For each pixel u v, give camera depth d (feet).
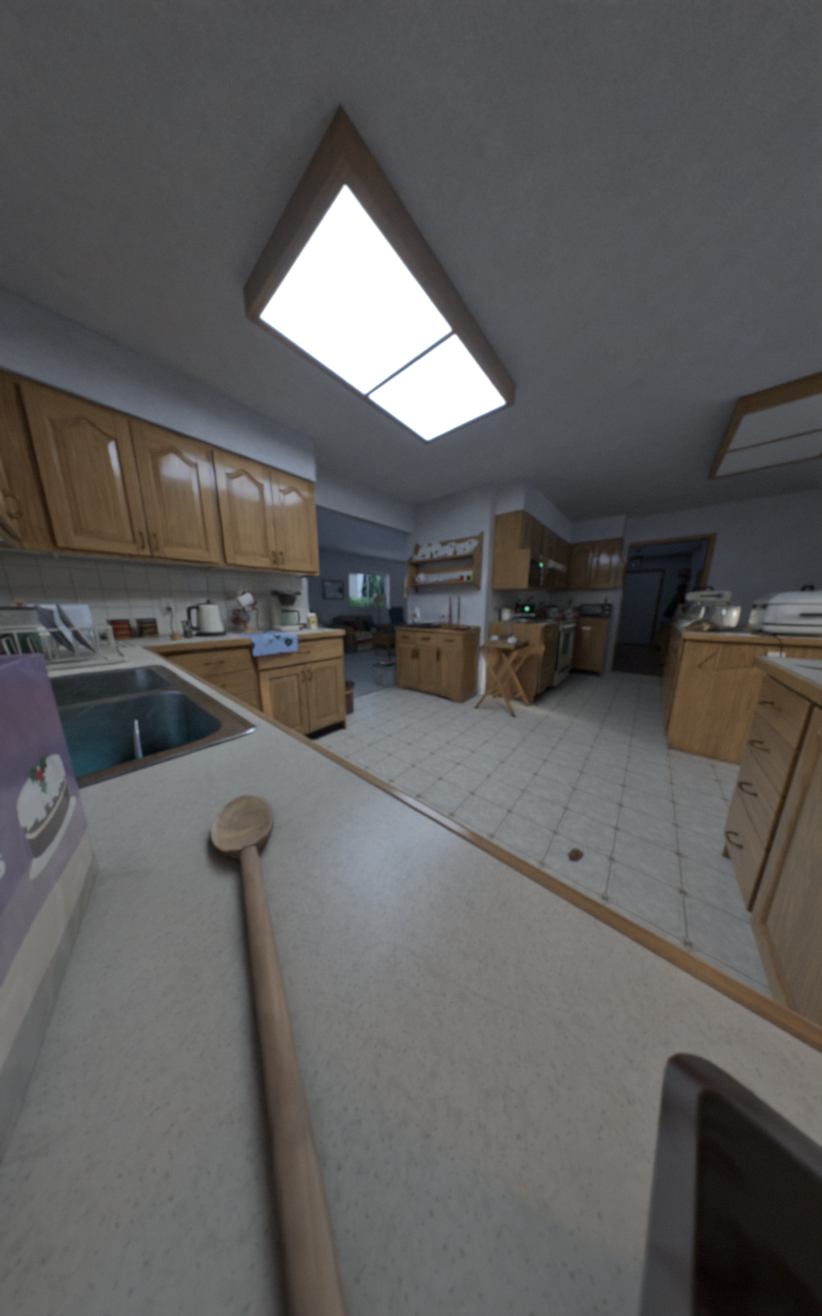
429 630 10.966
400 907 0.620
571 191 2.998
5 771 0.439
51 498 4.427
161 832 0.828
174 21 2.122
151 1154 0.341
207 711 1.780
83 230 3.300
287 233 3.149
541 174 2.880
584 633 14.649
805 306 4.158
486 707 10.260
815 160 2.793
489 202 3.079
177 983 0.496
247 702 6.140
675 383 5.595
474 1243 0.293
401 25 2.139
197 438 5.668
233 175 2.881
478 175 2.885
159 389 5.153
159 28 2.148
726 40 2.199
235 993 0.483
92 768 1.917
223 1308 0.266
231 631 7.466
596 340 4.684
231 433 6.060
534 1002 0.471
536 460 8.549
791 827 2.516
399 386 5.253
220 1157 0.339
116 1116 0.367
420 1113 0.369
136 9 2.079
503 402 5.672
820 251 3.512
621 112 2.519
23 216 3.180
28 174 2.872
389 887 0.665
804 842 2.299
